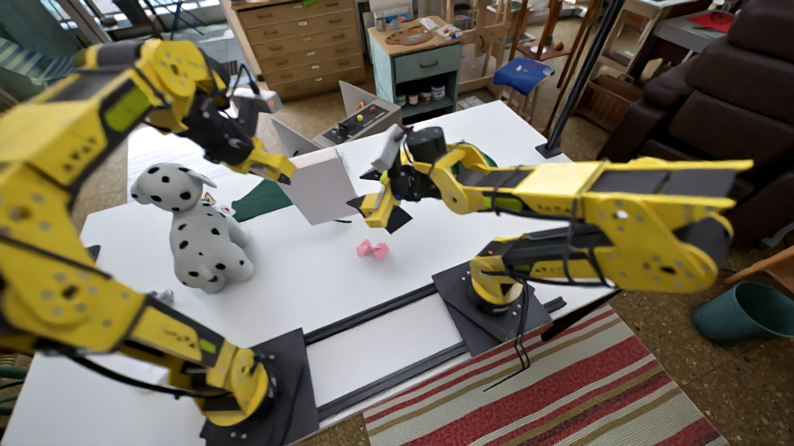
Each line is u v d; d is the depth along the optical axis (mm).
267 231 763
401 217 765
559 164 332
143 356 318
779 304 1161
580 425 1118
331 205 621
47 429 512
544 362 1259
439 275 632
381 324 598
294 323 608
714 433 1082
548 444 1087
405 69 1616
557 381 1212
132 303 256
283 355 531
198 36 3884
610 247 283
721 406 1138
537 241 404
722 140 1304
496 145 938
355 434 1137
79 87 254
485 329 544
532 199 308
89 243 765
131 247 751
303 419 481
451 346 547
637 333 1319
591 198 262
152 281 686
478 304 573
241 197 845
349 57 2588
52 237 197
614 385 1194
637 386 1188
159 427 506
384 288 648
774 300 1172
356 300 633
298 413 487
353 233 746
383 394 521
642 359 1245
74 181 212
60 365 578
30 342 225
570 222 277
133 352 307
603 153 1795
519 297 578
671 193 223
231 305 639
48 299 194
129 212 828
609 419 1125
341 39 2455
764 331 1082
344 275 672
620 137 1666
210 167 2178
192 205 601
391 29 1730
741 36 1063
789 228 1506
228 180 893
